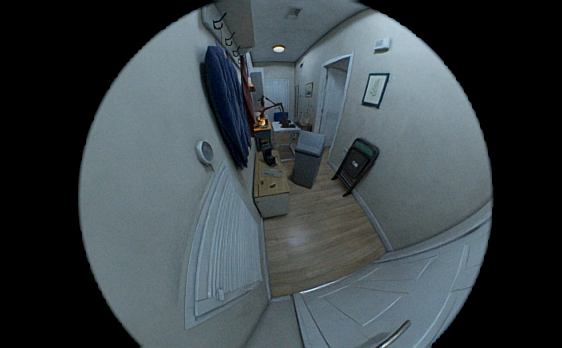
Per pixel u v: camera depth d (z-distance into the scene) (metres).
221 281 0.223
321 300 0.497
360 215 1.290
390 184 0.859
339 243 1.063
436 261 0.184
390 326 0.101
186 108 0.164
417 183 0.554
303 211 1.365
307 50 1.263
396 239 0.803
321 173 1.909
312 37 0.763
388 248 0.894
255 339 0.203
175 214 0.150
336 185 1.691
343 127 1.395
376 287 0.366
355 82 0.811
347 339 0.134
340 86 1.481
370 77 0.589
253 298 0.406
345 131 1.382
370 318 0.179
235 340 0.148
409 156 0.583
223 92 0.255
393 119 0.613
